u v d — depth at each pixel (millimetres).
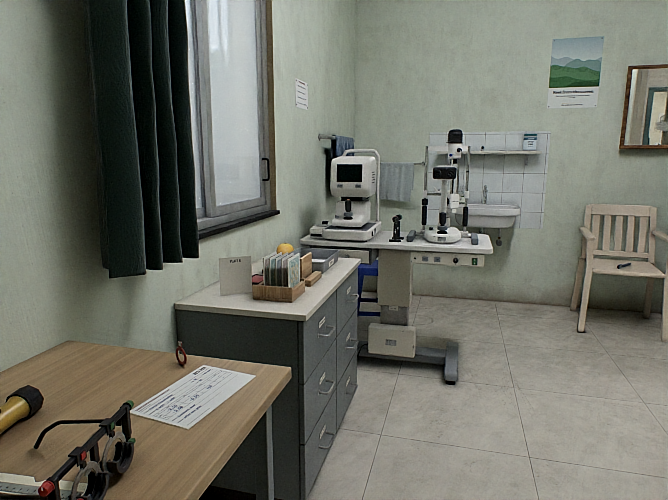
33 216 1013
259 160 2243
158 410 805
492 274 3891
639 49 3345
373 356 2745
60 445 711
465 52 3639
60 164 1074
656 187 3473
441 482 1750
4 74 933
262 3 2150
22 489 613
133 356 1025
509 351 2920
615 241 3467
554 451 1934
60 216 1081
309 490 1584
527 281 3829
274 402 1504
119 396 855
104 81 1036
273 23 2207
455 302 3892
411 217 3977
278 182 2366
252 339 1483
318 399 1637
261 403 832
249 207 2147
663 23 3281
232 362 995
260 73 2190
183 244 1320
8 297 965
